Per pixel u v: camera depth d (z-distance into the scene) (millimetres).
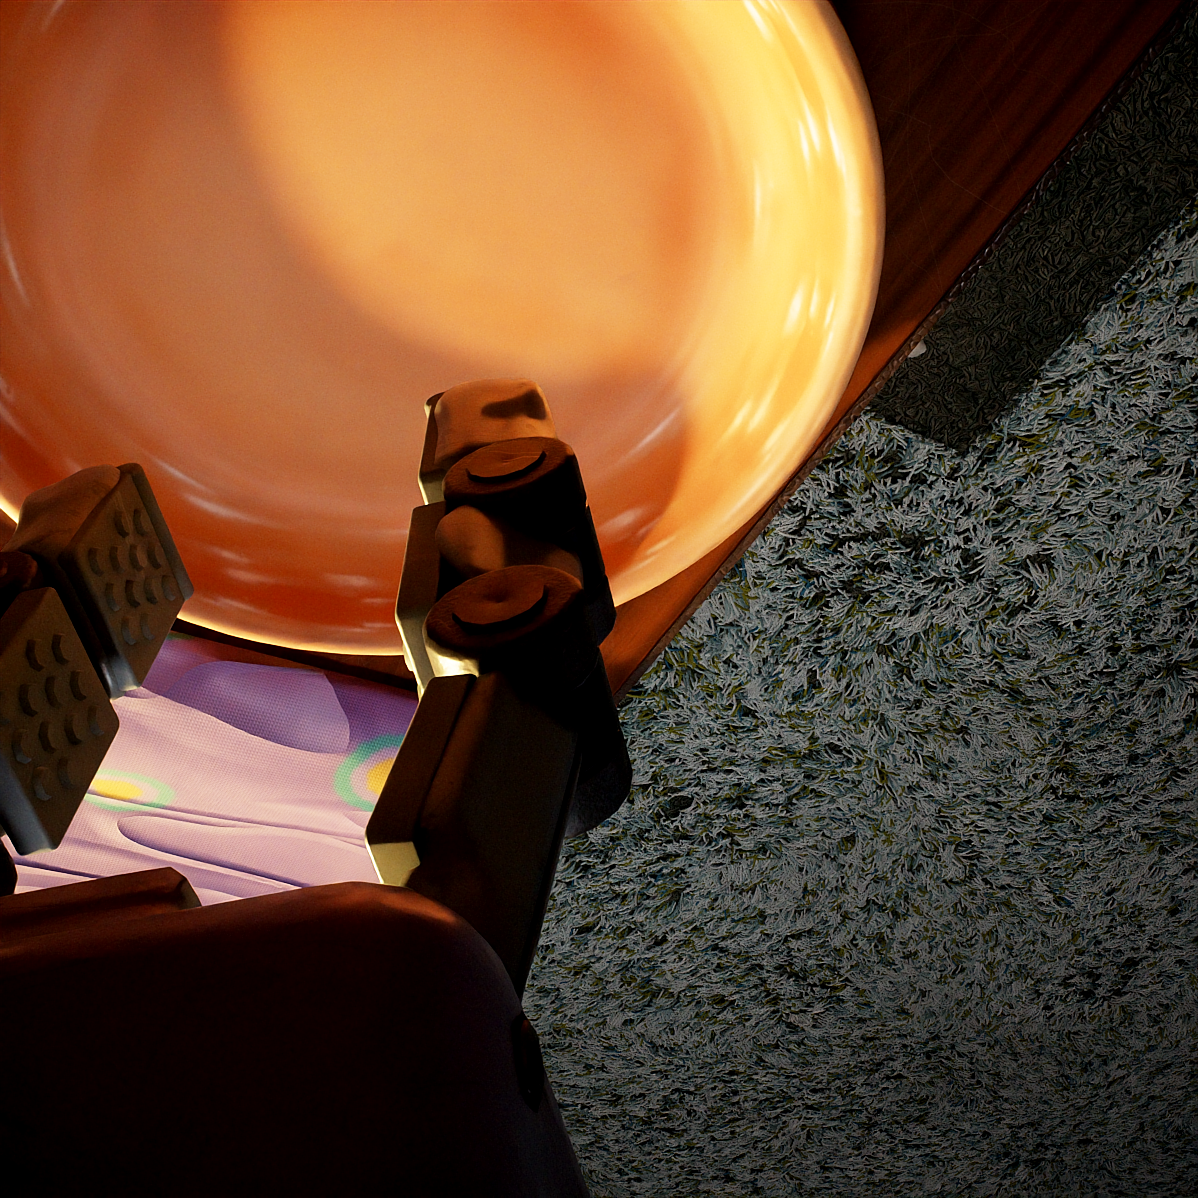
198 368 246
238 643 305
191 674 300
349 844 347
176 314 238
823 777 1571
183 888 73
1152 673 1529
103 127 215
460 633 104
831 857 1699
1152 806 1693
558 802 98
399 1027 55
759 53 213
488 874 87
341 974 57
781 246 239
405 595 113
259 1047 54
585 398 261
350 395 253
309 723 313
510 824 91
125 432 253
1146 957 1954
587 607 106
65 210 224
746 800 1592
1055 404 1241
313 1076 52
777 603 1374
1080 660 1489
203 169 220
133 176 220
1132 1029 2102
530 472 126
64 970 61
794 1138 2227
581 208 233
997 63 233
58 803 125
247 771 318
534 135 223
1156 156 1075
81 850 342
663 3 212
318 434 259
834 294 232
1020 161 247
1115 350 1212
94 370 245
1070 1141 2356
